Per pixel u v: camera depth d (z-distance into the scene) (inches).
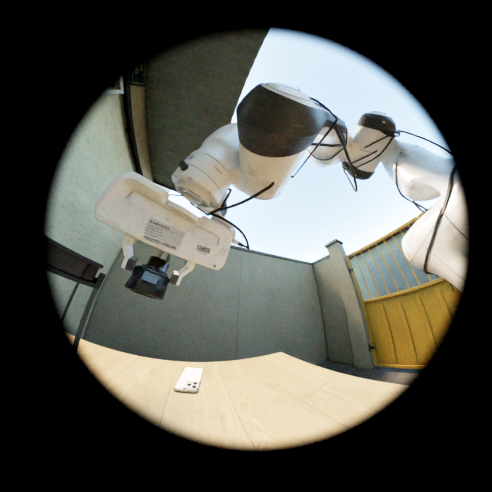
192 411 4.18
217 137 5.45
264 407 5.52
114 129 15.74
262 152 4.13
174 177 5.14
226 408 5.20
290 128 2.97
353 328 43.45
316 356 47.45
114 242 31.07
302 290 70.59
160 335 28.80
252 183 6.57
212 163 5.24
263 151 4.06
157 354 24.60
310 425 3.13
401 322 26.35
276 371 12.07
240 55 12.32
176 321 34.34
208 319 40.31
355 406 3.54
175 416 3.24
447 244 2.49
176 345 29.50
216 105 23.56
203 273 50.07
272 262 72.32
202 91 19.97
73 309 12.48
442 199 2.66
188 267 6.16
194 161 4.88
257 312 50.95
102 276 6.79
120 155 22.36
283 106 2.50
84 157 11.51
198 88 19.04
